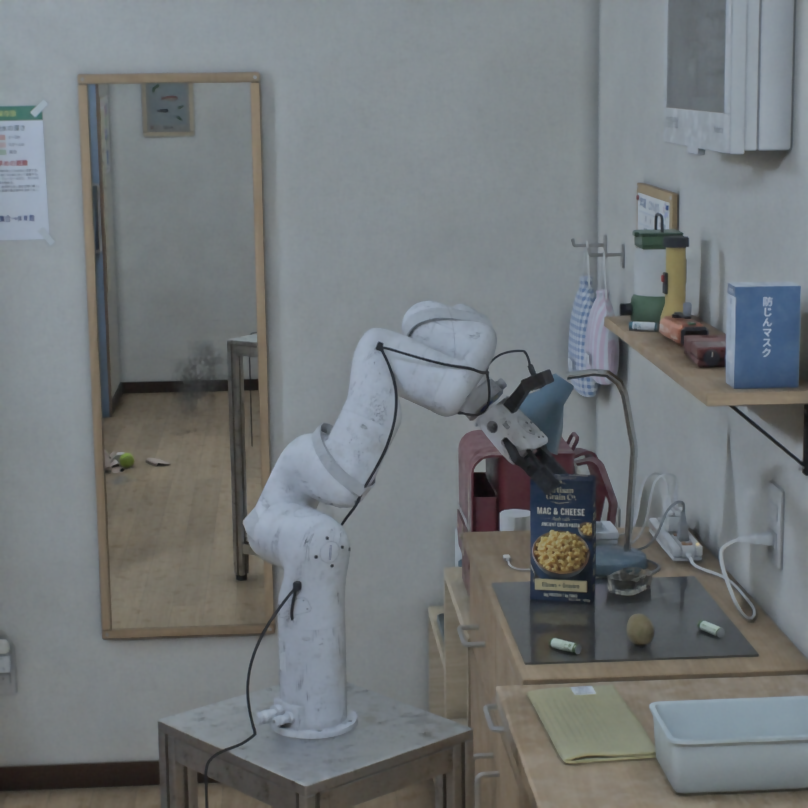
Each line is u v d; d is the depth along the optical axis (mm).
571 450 3728
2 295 4402
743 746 2228
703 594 3080
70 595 4550
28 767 4614
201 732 2588
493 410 3011
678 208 3568
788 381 2665
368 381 2564
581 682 2681
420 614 4630
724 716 2357
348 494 2545
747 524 3095
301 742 2545
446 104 4402
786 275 2818
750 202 3022
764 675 2701
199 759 2576
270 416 4508
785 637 2854
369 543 4586
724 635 2858
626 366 4151
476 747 3476
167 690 4615
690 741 2217
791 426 2811
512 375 4536
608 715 2496
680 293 3225
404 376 2615
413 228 4451
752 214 3011
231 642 4605
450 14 4364
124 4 4301
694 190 3427
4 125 4329
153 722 4627
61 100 4330
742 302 2641
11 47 4299
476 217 4458
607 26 4280
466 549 3463
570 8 4384
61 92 4327
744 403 2634
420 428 4543
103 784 4638
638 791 2256
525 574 3224
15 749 4612
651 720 2499
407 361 2614
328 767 2453
